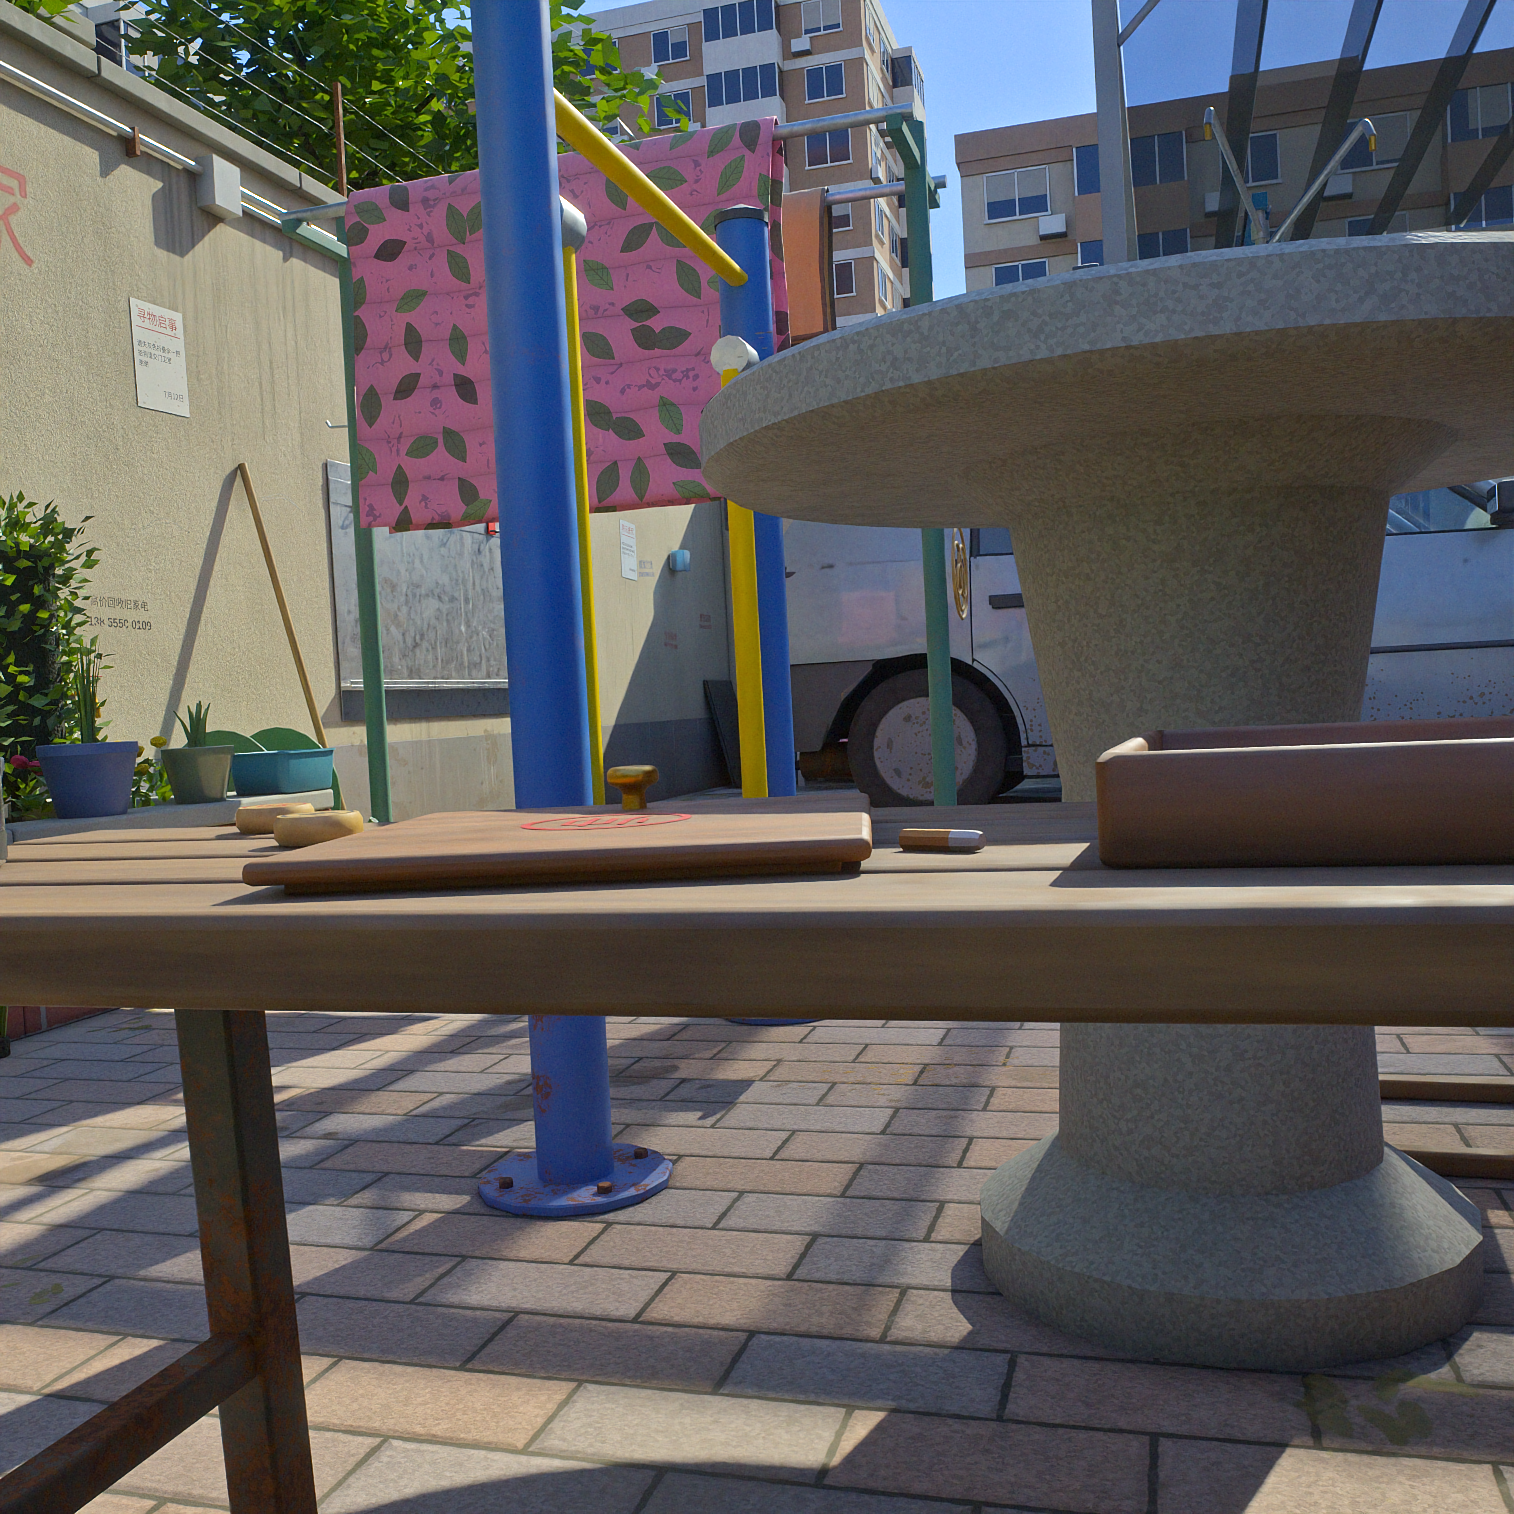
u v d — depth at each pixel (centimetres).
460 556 546.9
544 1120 142.0
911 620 502.0
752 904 37.9
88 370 360.5
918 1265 119.7
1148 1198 106.8
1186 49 456.5
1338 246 75.3
